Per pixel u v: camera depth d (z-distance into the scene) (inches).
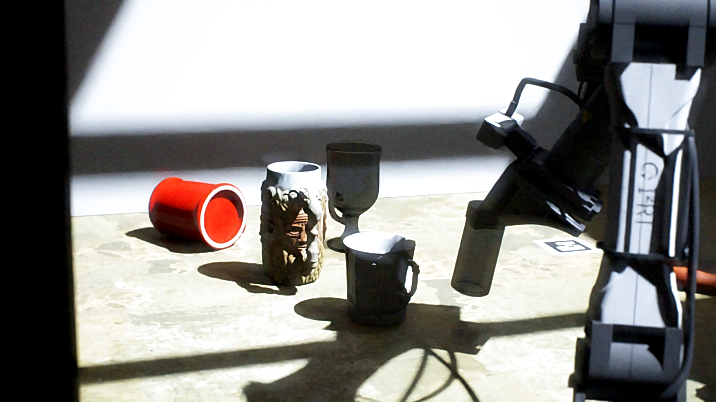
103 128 62.00
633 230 29.88
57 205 21.20
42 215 21.49
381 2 66.36
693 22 29.14
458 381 40.58
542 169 41.27
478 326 46.56
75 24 60.02
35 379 22.25
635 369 30.02
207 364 41.45
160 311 47.18
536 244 59.80
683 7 29.18
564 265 55.97
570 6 71.29
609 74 29.96
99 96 61.47
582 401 30.38
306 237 50.35
